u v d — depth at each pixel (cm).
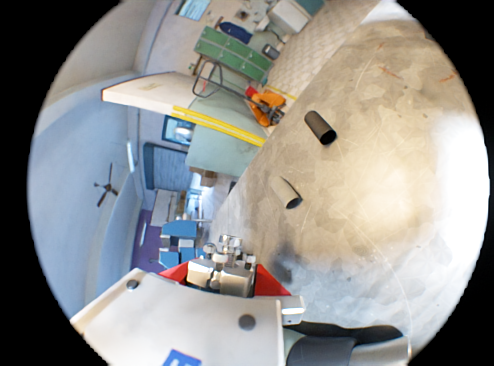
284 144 17.9
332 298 8.0
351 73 9.3
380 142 7.5
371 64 7.0
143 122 264.6
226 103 180.6
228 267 8.5
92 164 136.4
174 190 508.1
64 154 57.2
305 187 13.7
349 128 10.0
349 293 7.0
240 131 130.1
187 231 33.4
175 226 32.0
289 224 14.6
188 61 193.7
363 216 8.1
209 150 139.6
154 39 117.7
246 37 176.5
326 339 5.2
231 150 148.1
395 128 6.3
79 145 87.6
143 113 245.9
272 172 19.2
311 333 7.8
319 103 13.3
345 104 10.3
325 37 101.7
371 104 7.9
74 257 69.5
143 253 430.7
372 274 6.2
